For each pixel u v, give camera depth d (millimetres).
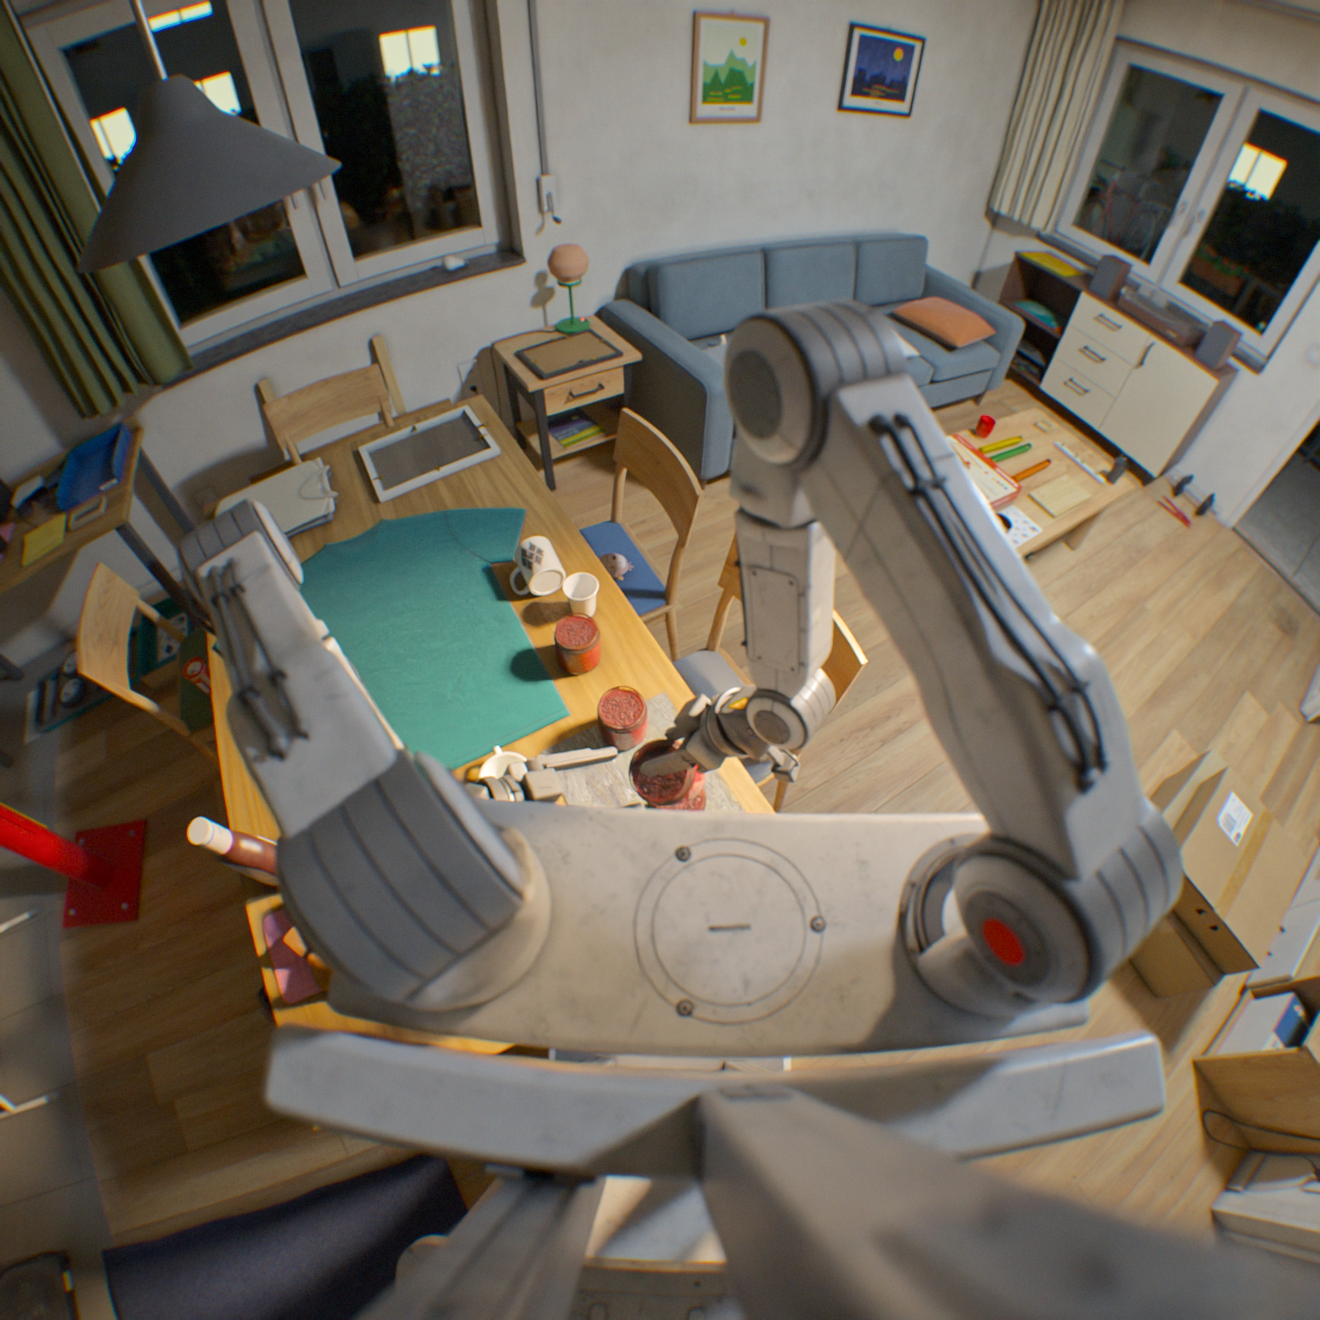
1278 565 2466
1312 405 1900
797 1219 75
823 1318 51
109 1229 928
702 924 373
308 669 303
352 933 232
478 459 1489
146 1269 884
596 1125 242
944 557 267
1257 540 2576
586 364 2110
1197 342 2236
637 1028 335
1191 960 1206
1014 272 2845
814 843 404
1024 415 2306
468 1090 249
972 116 2343
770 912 377
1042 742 238
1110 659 2075
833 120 2134
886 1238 58
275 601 356
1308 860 1543
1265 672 2045
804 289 2535
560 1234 176
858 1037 329
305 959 820
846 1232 64
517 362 2155
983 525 278
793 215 2490
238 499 1391
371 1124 235
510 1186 217
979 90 2215
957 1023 330
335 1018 774
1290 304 1841
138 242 381
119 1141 1080
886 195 2595
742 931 370
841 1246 59
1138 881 235
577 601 1148
